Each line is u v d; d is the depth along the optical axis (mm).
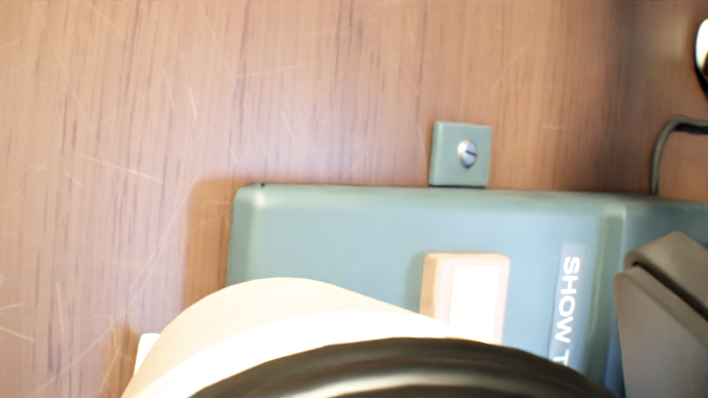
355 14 303
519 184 374
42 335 238
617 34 416
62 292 241
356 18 304
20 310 233
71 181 240
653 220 352
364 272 285
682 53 463
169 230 263
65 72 235
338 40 299
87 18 237
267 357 84
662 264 85
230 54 271
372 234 286
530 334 327
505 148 365
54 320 240
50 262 238
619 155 427
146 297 260
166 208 262
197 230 270
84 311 246
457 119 344
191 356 95
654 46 442
